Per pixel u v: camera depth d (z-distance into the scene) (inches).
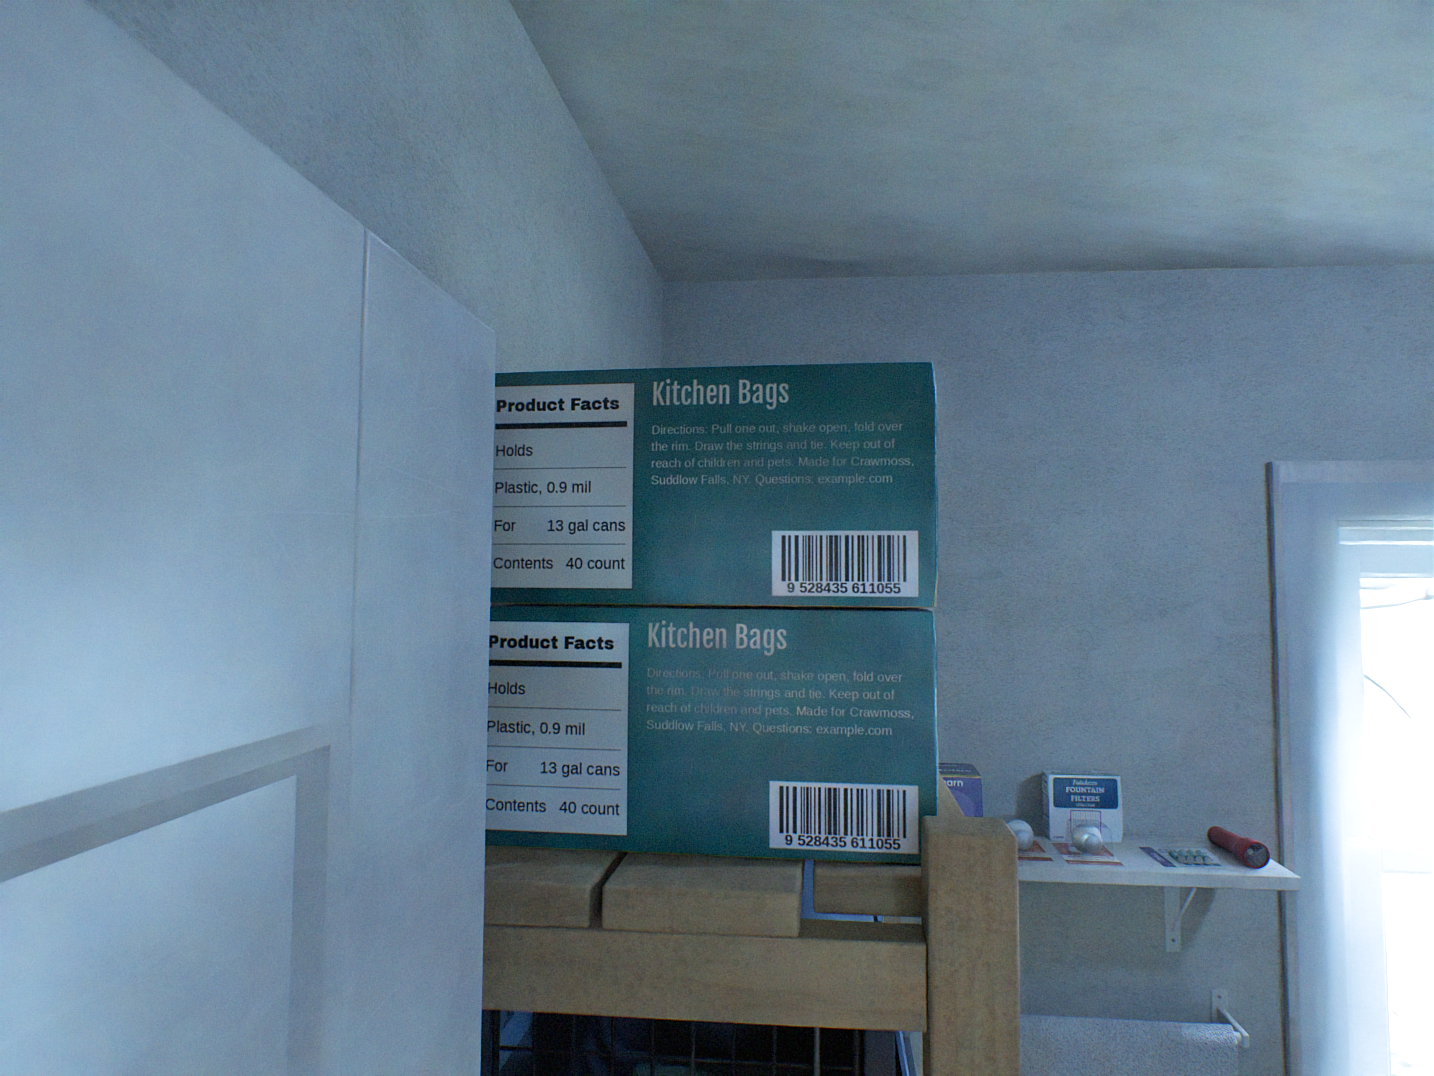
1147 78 42.29
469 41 32.90
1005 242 62.44
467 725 13.35
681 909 16.70
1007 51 40.23
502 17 36.22
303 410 9.04
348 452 9.92
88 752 6.34
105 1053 6.66
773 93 43.78
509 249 37.04
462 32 32.27
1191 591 66.11
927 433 18.57
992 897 16.14
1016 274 68.62
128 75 6.71
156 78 7.00
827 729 18.46
